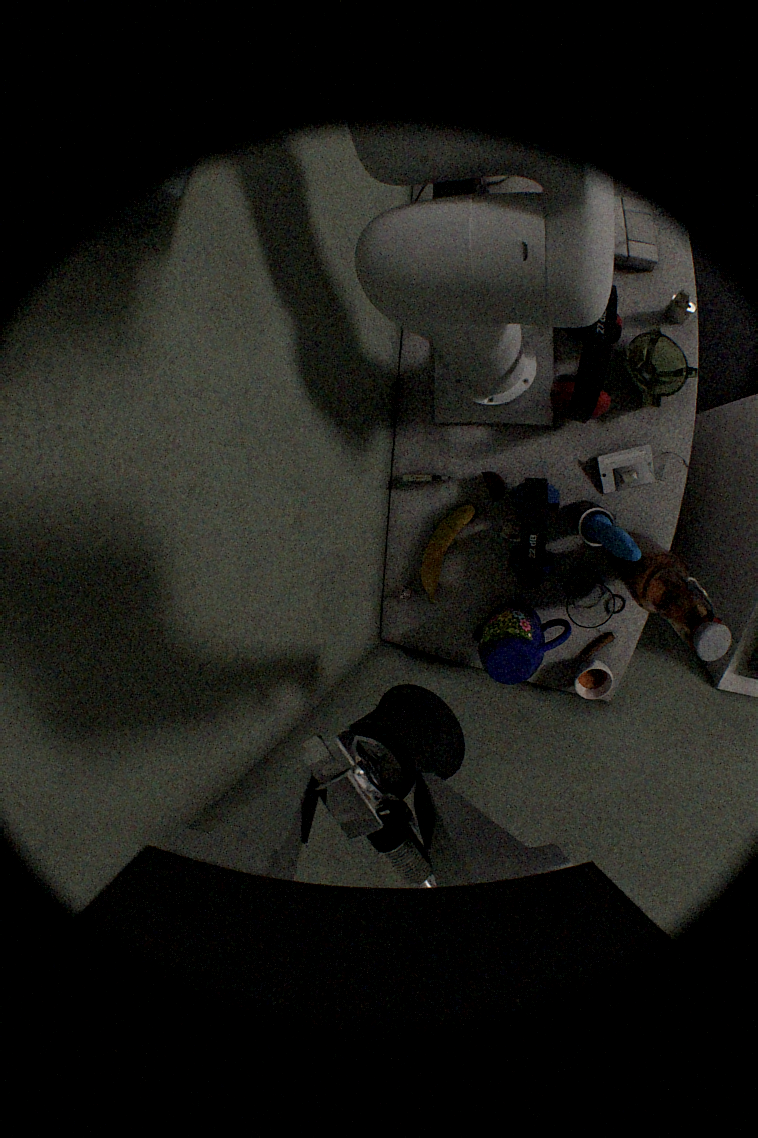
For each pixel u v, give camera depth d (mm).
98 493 152
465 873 58
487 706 484
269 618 334
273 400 264
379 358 404
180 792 244
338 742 109
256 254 183
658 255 225
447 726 208
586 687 455
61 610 142
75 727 152
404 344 440
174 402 181
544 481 355
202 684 262
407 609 590
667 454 331
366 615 562
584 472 394
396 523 546
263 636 330
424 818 101
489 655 412
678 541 839
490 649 414
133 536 182
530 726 440
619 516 389
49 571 132
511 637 404
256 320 215
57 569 137
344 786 100
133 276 115
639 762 351
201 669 259
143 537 189
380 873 241
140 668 202
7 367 77
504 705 486
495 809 312
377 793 106
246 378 230
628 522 385
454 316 175
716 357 685
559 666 494
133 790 195
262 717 351
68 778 142
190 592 236
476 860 59
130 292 120
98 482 150
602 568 421
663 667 573
